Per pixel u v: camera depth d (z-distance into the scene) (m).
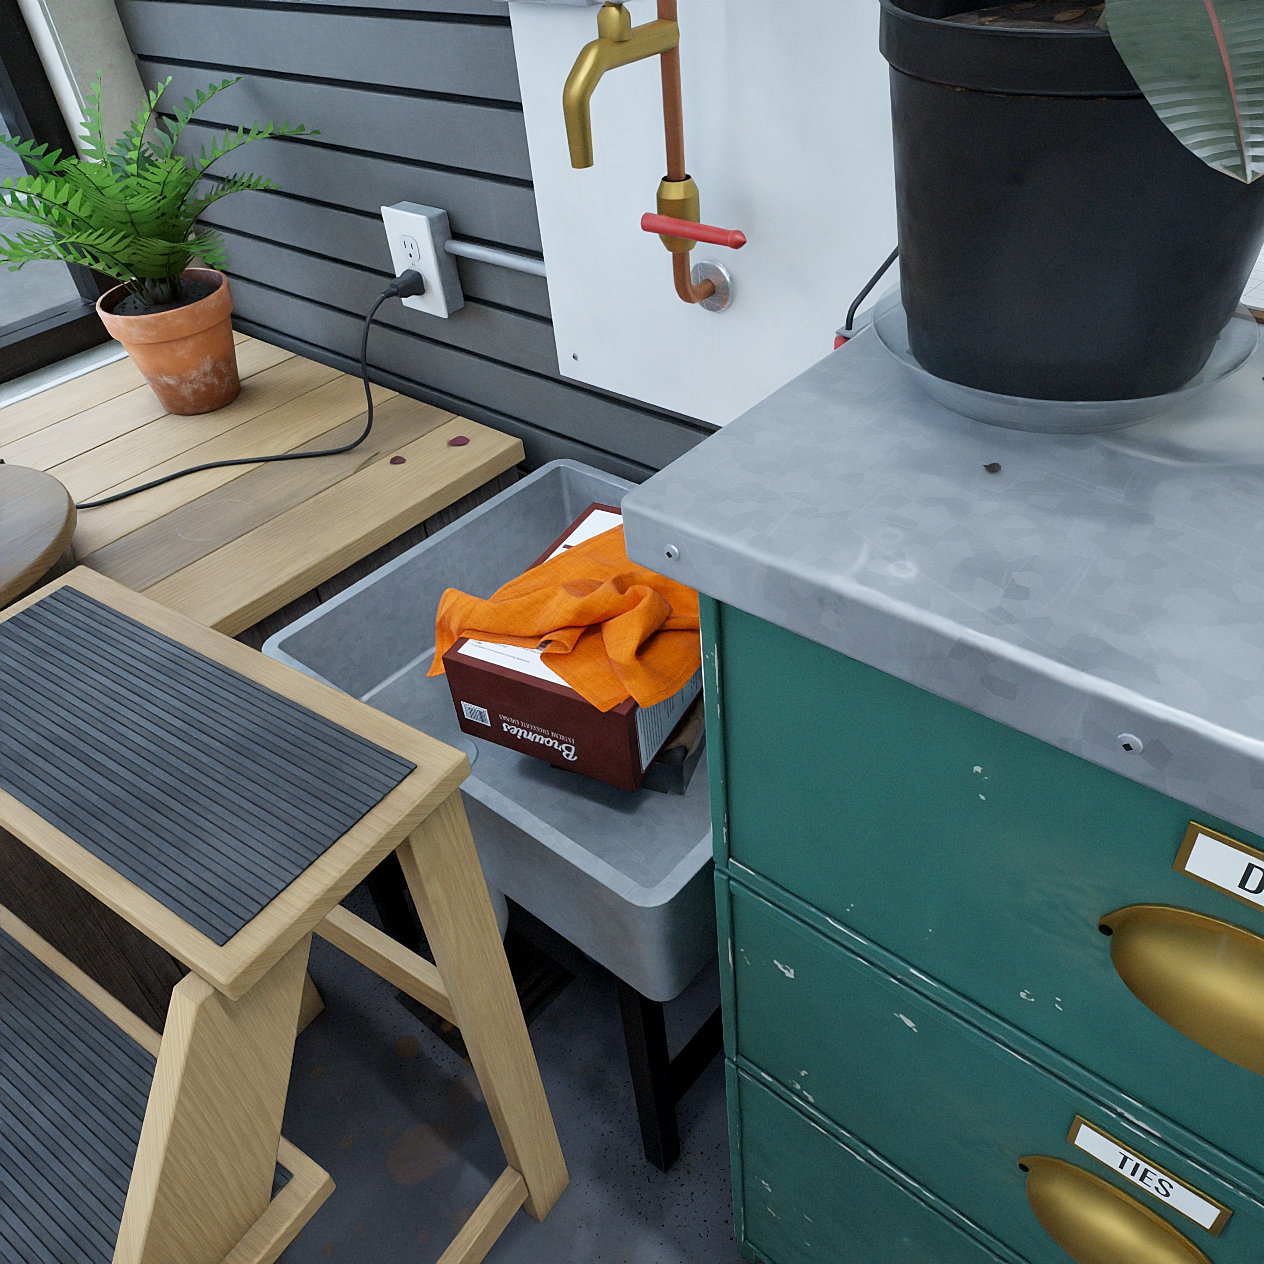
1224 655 0.332
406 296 1.250
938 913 0.485
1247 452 0.421
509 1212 0.994
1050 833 0.409
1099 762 0.342
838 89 0.808
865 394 0.486
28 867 1.026
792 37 0.810
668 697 0.892
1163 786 0.330
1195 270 0.388
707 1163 1.096
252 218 1.509
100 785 0.669
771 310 0.963
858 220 0.856
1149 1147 0.468
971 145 0.378
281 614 1.147
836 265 0.892
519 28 0.981
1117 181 0.361
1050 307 0.401
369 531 1.175
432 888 0.715
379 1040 1.237
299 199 1.418
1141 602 0.355
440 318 1.338
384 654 1.147
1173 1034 0.424
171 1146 0.582
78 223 1.279
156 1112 0.581
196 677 0.746
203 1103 0.593
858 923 0.534
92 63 1.455
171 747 0.691
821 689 0.454
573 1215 1.068
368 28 1.141
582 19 0.929
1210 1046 0.374
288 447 1.344
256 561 1.145
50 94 1.487
